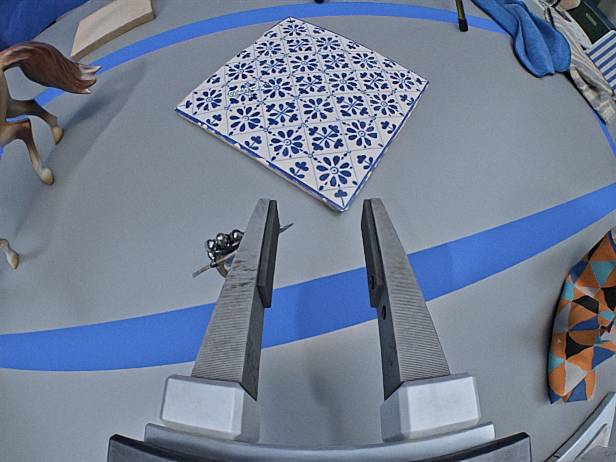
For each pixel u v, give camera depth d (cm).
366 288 15.3
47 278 13.9
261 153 16.2
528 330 15.1
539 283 16.1
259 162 16.7
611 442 11.1
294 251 15.7
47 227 14.8
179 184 16.3
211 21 20.8
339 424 13.2
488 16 25.8
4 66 6.8
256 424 5.7
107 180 16.1
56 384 12.0
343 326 14.7
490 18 25.7
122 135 17.0
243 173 16.7
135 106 17.8
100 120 17.4
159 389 13.0
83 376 12.5
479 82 20.8
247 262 7.5
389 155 17.7
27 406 10.7
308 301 15.0
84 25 20.0
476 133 18.9
